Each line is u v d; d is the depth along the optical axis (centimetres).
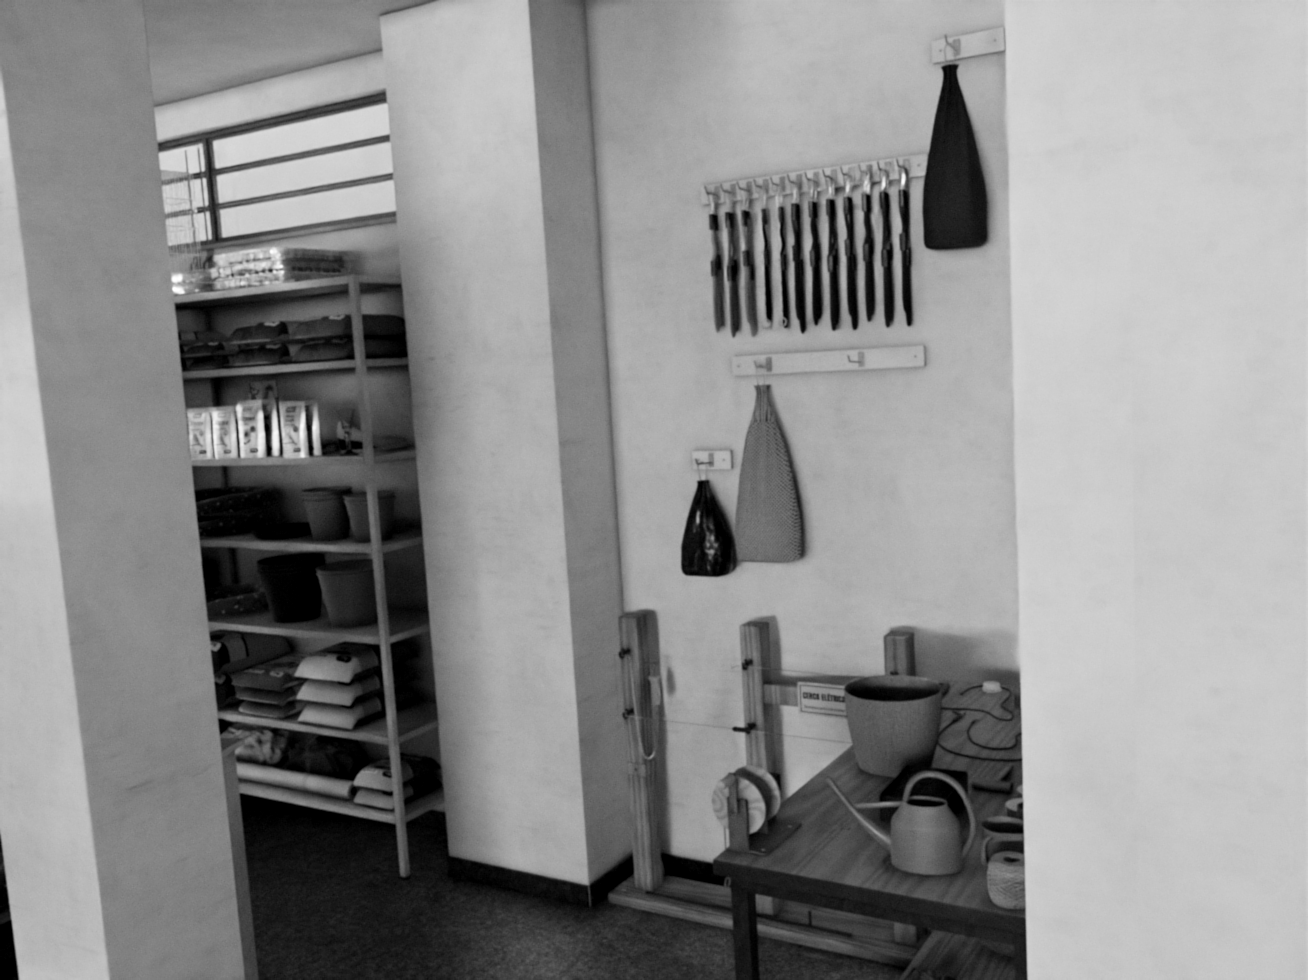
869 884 207.2
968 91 330.1
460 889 415.0
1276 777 151.8
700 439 387.8
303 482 484.8
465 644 408.9
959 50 327.9
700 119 372.9
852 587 367.2
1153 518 155.3
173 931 256.6
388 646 416.1
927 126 337.1
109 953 243.6
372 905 406.6
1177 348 151.2
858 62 344.8
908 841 210.0
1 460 238.9
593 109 392.2
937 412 346.4
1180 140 147.9
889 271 343.2
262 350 432.7
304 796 450.4
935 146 324.6
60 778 243.0
